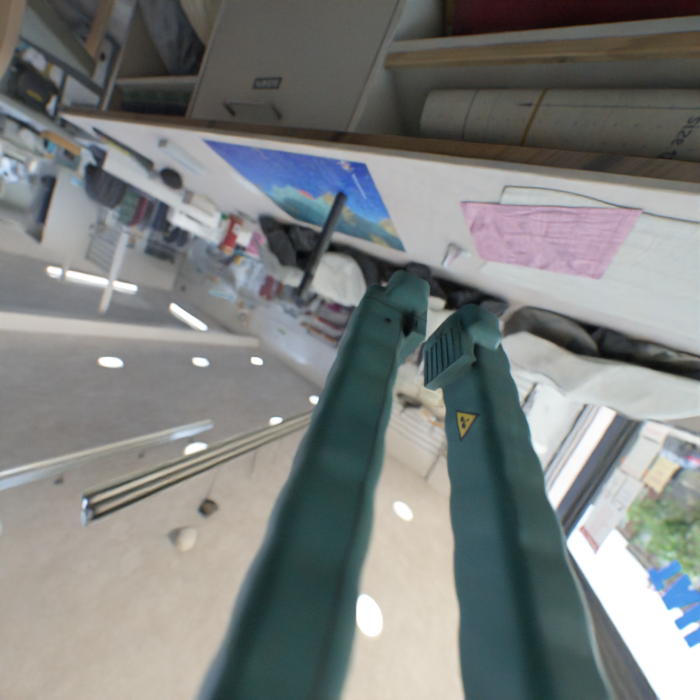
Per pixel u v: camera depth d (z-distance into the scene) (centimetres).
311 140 40.5
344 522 6.4
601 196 26.1
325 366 518.8
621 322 53.5
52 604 108.5
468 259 56.6
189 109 73.1
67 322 302.9
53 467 145.5
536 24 45.0
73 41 119.9
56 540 128.2
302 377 528.4
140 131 69.9
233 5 67.6
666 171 23.6
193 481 192.5
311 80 54.3
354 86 49.5
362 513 6.6
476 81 45.4
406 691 130.7
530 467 9.6
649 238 28.5
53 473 146.6
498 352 13.9
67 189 359.6
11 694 86.5
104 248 383.3
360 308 12.8
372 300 12.9
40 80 170.7
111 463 178.4
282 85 58.0
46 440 174.2
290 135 44.1
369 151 35.9
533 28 45.7
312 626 5.1
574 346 64.2
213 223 201.8
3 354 232.3
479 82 45.3
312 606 5.2
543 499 9.0
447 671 146.6
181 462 155.6
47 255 532.7
